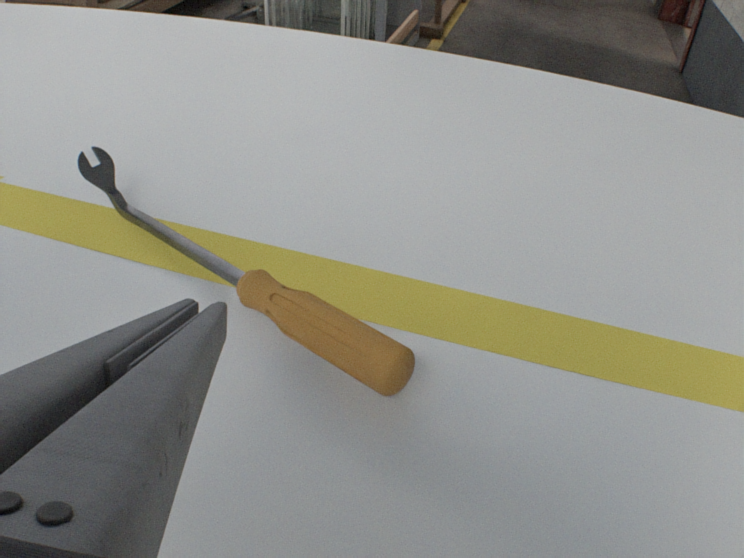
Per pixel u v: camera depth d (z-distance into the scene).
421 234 0.295
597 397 0.223
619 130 0.403
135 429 0.088
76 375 0.109
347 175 0.333
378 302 0.256
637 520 0.184
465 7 3.473
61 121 0.371
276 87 0.420
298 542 0.174
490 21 3.287
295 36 0.506
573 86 0.458
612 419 0.215
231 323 0.242
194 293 0.255
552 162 0.360
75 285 0.254
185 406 0.108
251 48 0.479
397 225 0.300
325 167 0.339
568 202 0.326
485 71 0.467
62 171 0.324
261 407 0.212
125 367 0.127
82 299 0.247
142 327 0.144
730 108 2.100
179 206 0.303
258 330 0.240
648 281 0.278
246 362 0.227
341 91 0.420
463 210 0.314
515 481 0.194
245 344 0.234
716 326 0.257
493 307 0.258
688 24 3.616
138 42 0.486
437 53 0.491
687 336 0.251
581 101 0.436
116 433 0.086
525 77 0.464
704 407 0.221
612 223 0.314
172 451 0.095
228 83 0.423
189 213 0.299
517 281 0.273
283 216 0.301
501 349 0.239
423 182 0.332
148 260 0.269
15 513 0.062
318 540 0.175
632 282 0.277
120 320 0.240
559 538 0.179
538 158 0.362
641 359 0.239
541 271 0.279
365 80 0.437
